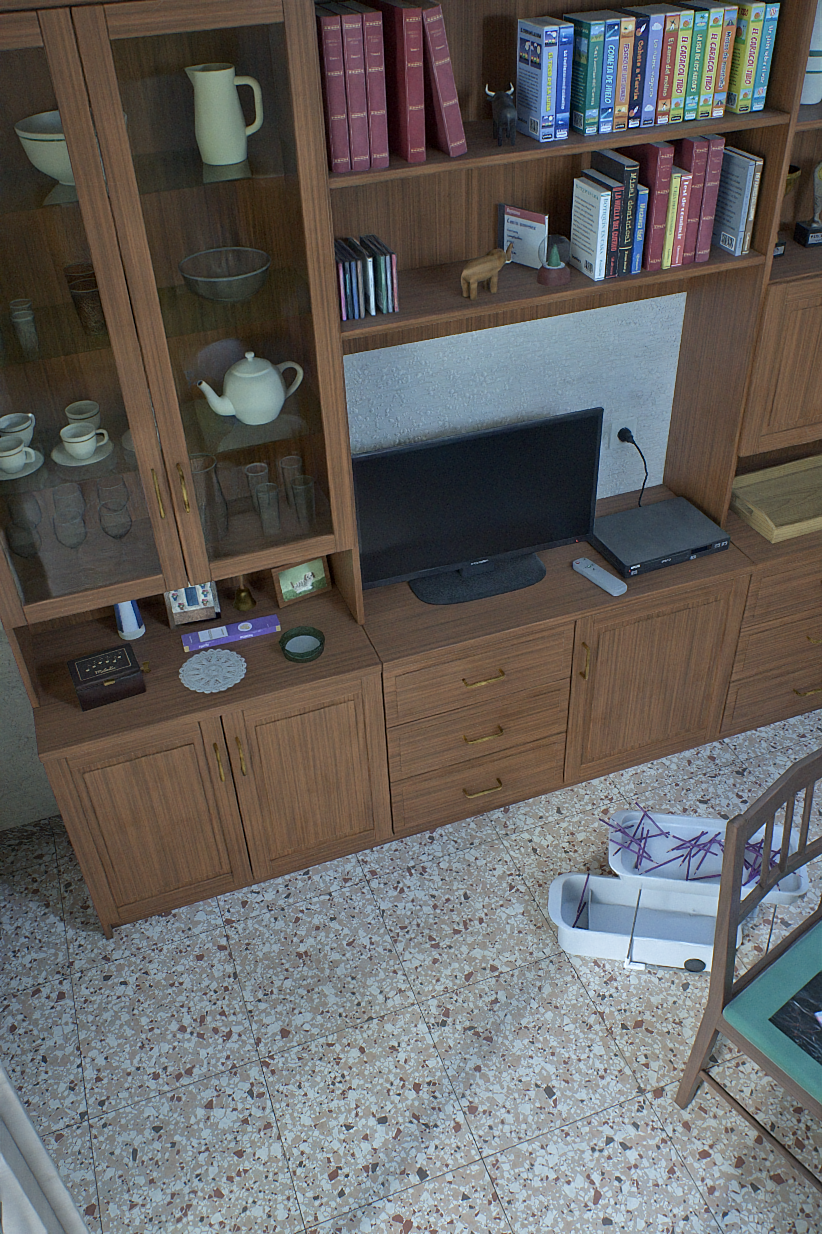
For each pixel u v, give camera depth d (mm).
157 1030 2536
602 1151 2267
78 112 1728
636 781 3114
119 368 1997
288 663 2492
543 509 2664
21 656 2312
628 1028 2491
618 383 2819
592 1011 2530
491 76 2230
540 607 2626
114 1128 2350
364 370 2535
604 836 2954
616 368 2788
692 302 2708
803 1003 2015
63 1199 1293
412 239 2377
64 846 3004
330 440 2246
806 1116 2310
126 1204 2220
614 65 2067
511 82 2252
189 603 2590
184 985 2631
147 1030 2537
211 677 2461
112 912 2663
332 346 2123
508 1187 2216
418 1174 2245
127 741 2360
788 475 3065
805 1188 2191
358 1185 2232
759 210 2373
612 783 3112
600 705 2864
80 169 1778
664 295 2697
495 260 2238
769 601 2850
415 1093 2386
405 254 2392
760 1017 1997
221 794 2557
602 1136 2293
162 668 2496
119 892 2640
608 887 2722
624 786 3100
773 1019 1992
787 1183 2200
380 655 2502
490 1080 2403
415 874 2876
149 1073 2450
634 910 2745
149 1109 2382
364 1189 2225
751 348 2524
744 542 2817
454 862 2903
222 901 2830
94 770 2380
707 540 2750
